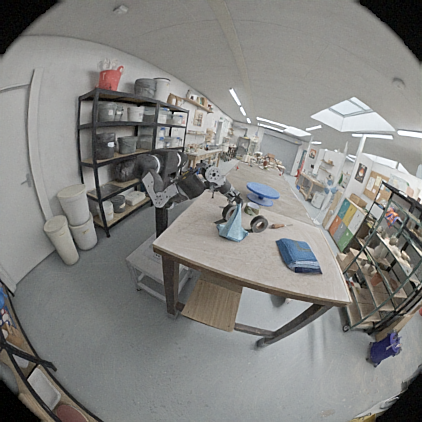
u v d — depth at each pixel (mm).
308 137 5719
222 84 2396
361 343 679
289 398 443
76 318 768
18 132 412
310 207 4178
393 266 989
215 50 1085
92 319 835
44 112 583
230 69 1604
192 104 3299
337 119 2398
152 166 607
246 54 1061
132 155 1700
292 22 300
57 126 819
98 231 1765
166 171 726
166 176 743
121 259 1494
